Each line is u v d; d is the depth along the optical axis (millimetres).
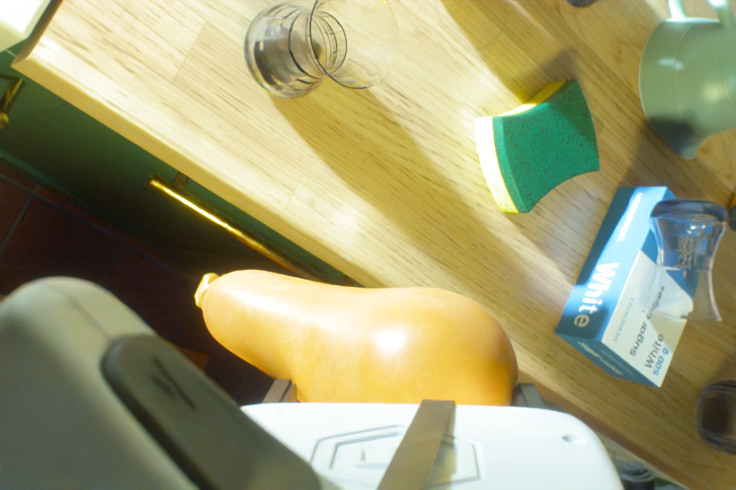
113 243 1392
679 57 679
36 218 1324
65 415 87
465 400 272
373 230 563
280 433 209
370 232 562
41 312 92
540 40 637
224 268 1134
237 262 1039
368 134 557
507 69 620
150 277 1431
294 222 530
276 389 286
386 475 166
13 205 1304
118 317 105
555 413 225
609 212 686
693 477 775
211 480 87
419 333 274
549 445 202
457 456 195
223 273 1184
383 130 563
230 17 498
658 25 709
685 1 728
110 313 104
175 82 482
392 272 574
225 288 316
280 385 291
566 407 711
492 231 622
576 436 210
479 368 273
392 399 270
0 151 1079
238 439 103
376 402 272
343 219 550
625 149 697
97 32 456
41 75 460
